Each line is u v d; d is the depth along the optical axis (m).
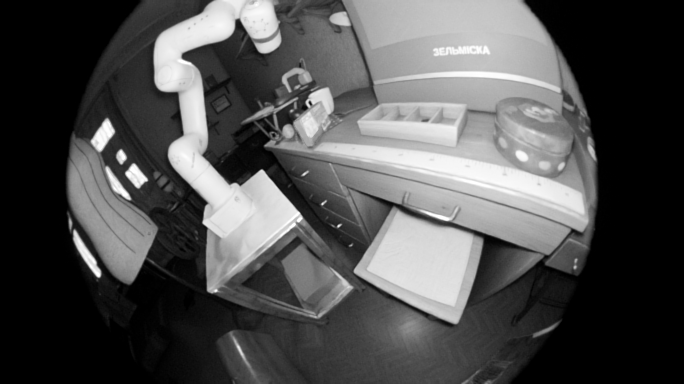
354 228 0.629
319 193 0.614
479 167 0.162
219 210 0.378
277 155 0.643
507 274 0.233
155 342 0.542
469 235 0.371
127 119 0.901
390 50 0.285
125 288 0.807
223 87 1.757
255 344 0.542
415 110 0.286
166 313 0.985
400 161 0.231
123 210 0.333
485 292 0.323
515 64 0.129
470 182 0.161
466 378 0.236
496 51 0.143
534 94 0.130
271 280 1.013
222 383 0.448
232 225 0.412
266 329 0.748
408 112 0.324
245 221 0.425
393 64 0.307
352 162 0.306
